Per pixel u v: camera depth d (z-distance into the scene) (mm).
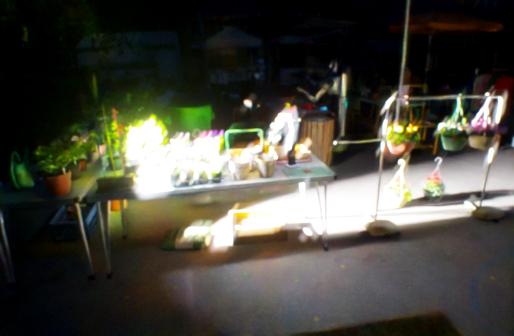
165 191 2291
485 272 2424
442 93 6776
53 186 2186
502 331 1912
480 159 4977
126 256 2749
